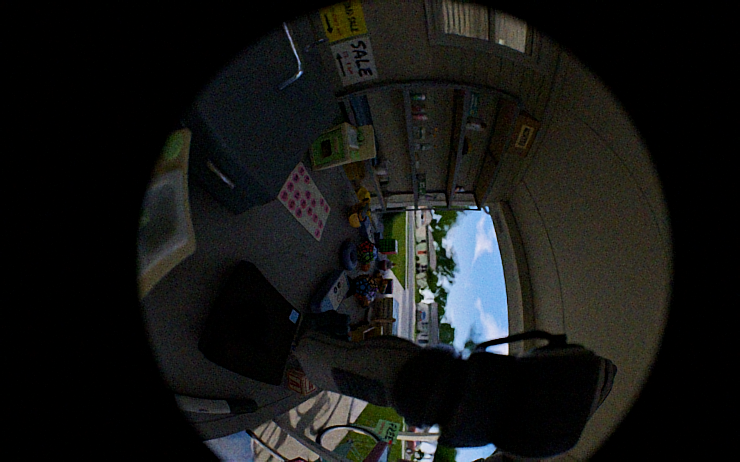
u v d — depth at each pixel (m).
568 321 0.872
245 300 0.107
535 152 1.111
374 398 0.079
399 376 0.077
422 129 0.977
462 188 1.572
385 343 0.095
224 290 0.087
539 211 1.345
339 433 1.013
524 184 1.524
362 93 0.604
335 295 0.327
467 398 0.054
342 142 0.227
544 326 1.234
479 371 0.061
